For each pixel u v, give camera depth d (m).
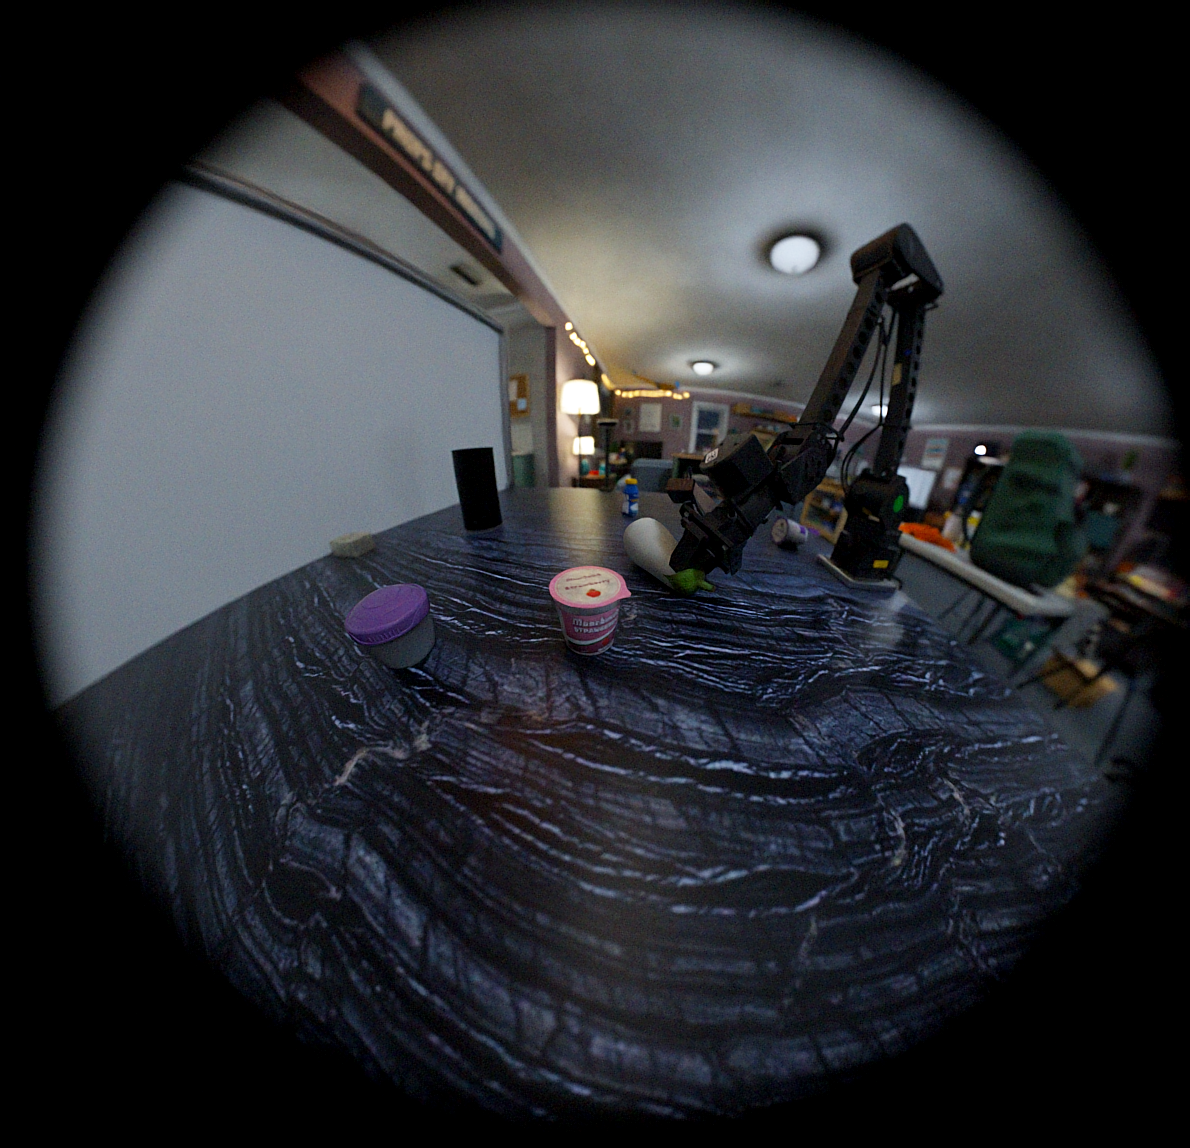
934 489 2.423
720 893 0.056
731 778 0.111
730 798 0.100
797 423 0.247
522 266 0.972
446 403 0.671
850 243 0.489
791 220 0.510
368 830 0.061
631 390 4.458
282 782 0.058
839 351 0.188
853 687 0.155
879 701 0.135
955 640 0.171
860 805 0.074
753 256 0.845
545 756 0.126
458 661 0.191
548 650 0.215
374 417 0.443
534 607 0.275
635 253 0.994
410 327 0.441
